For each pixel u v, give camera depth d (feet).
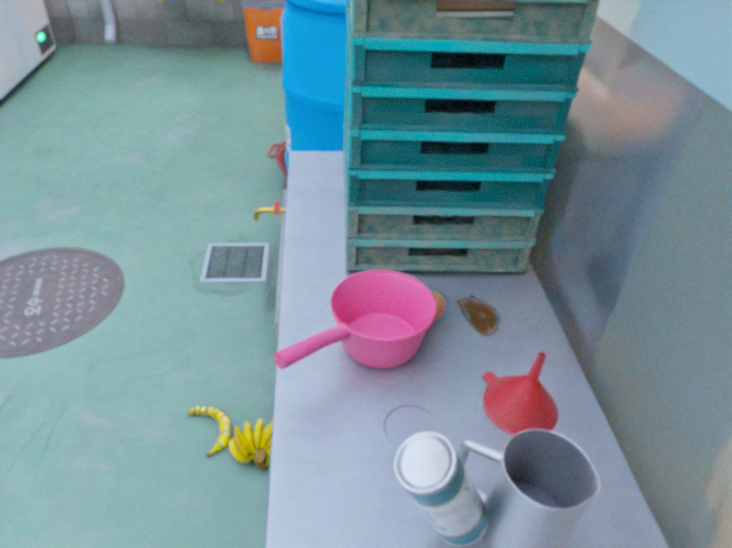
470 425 2.973
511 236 3.790
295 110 6.784
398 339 3.012
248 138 11.969
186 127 12.270
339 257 4.054
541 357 2.789
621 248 4.178
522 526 2.240
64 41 16.167
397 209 3.600
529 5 2.911
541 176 3.479
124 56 15.552
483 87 3.122
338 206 4.577
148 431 6.299
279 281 7.353
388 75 3.111
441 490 2.023
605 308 3.951
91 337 7.371
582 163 3.928
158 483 5.822
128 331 7.478
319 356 3.311
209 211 9.761
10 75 13.075
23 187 10.143
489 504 2.417
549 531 2.211
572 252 4.359
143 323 7.603
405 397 3.101
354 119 3.230
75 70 14.616
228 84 14.256
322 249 4.120
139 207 9.778
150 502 5.661
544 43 2.991
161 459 6.036
